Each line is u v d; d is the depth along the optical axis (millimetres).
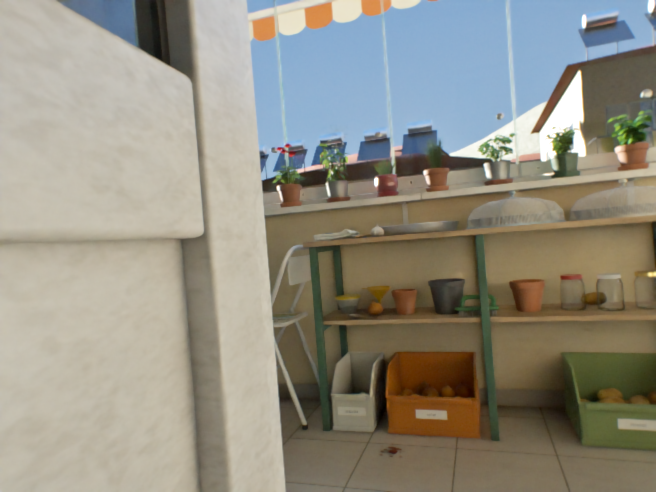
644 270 1946
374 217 2281
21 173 130
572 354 1981
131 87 177
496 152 2042
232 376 231
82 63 154
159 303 206
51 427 150
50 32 143
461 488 1471
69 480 155
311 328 2402
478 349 2155
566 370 1907
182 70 222
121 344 182
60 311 156
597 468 1537
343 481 1565
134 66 179
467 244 2153
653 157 1971
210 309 222
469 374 2112
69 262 161
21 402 141
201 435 226
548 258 2053
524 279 1946
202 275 223
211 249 222
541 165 2099
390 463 1663
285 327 2399
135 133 177
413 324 2241
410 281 2238
